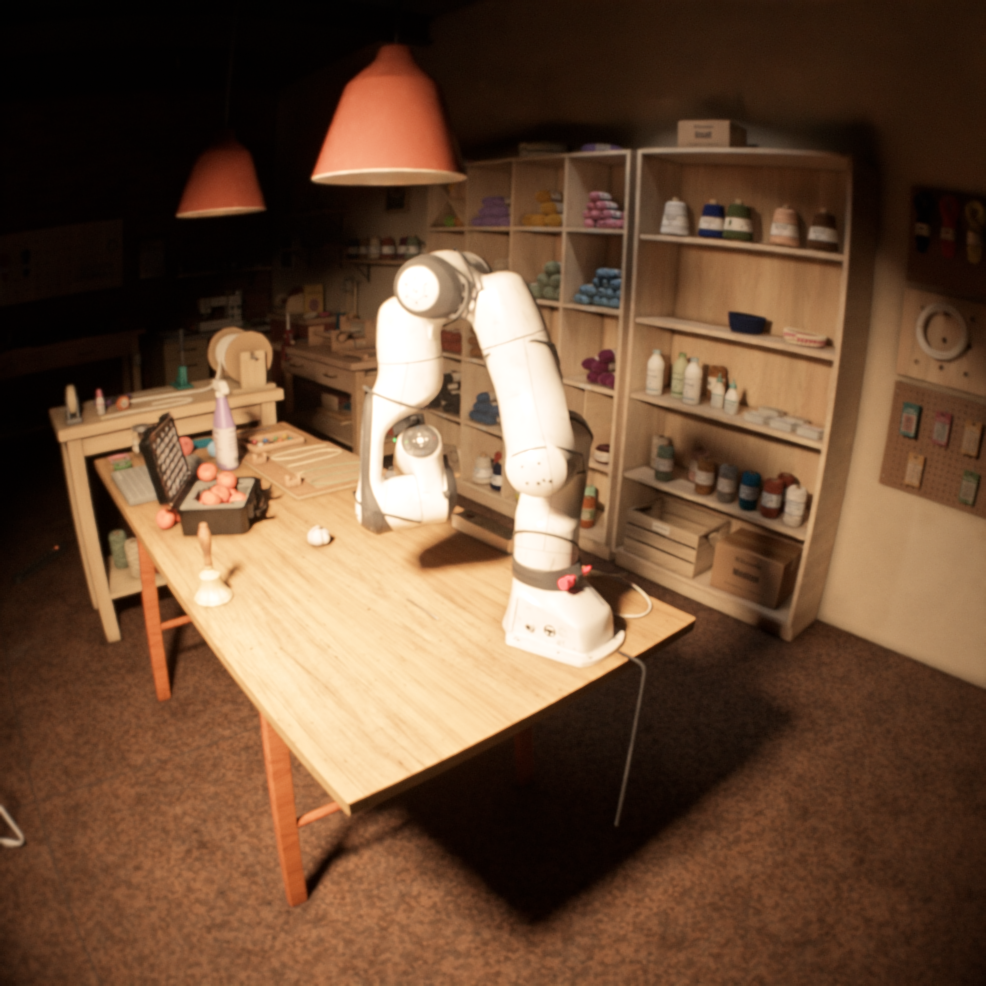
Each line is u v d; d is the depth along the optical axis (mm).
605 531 3139
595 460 3153
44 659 2133
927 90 1806
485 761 1917
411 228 4238
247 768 1794
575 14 2863
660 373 2816
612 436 2988
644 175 2563
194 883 1357
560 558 1162
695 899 1415
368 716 988
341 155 980
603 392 2970
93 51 3197
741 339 2418
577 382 3074
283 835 1274
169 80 4395
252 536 1571
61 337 4585
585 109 3004
